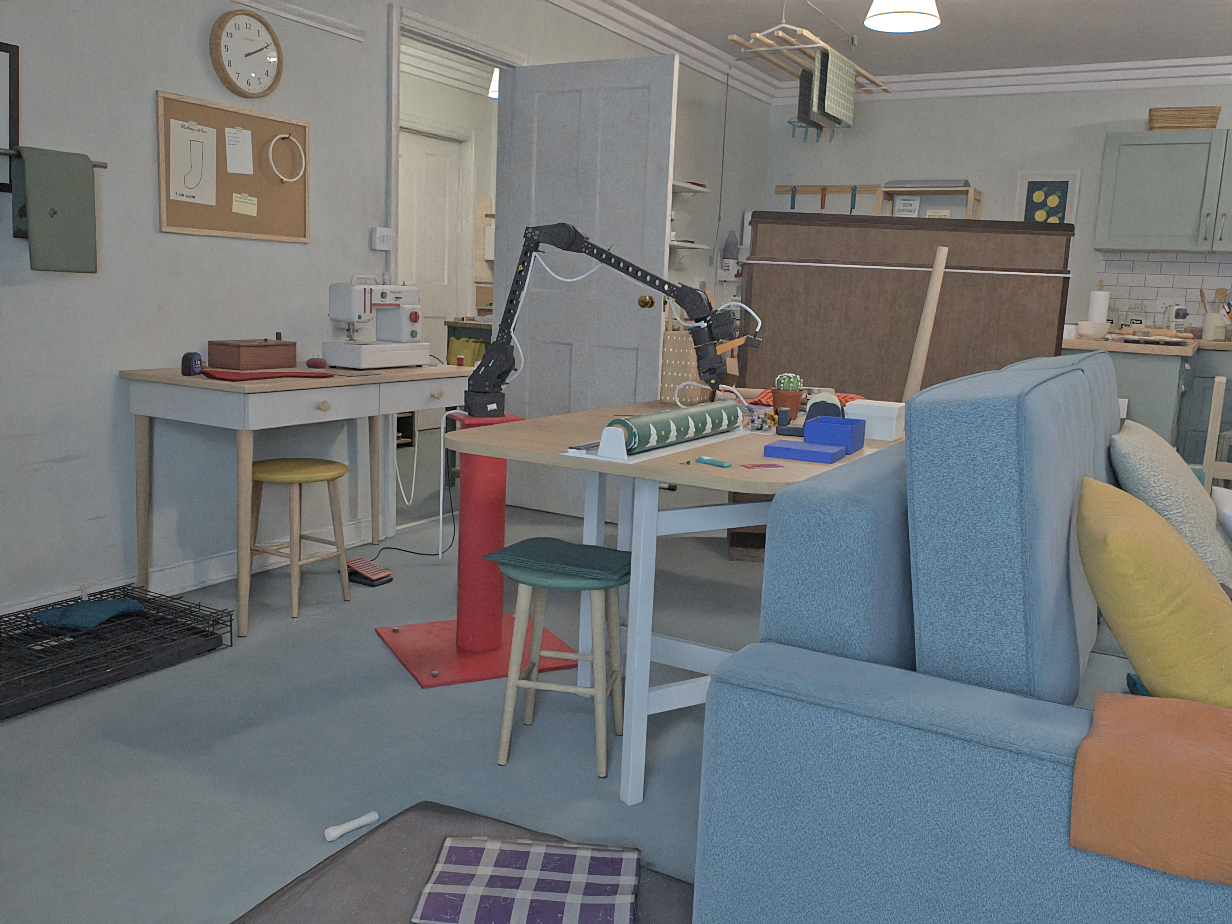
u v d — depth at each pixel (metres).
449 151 7.263
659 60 4.344
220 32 3.301
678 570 4.003
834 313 4.001
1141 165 5.900
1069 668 1.415
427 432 7.306
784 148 7.240
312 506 3.945
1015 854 1.134
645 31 5.548
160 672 2.763
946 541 1.309
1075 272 6.428
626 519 2.808
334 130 3.815
